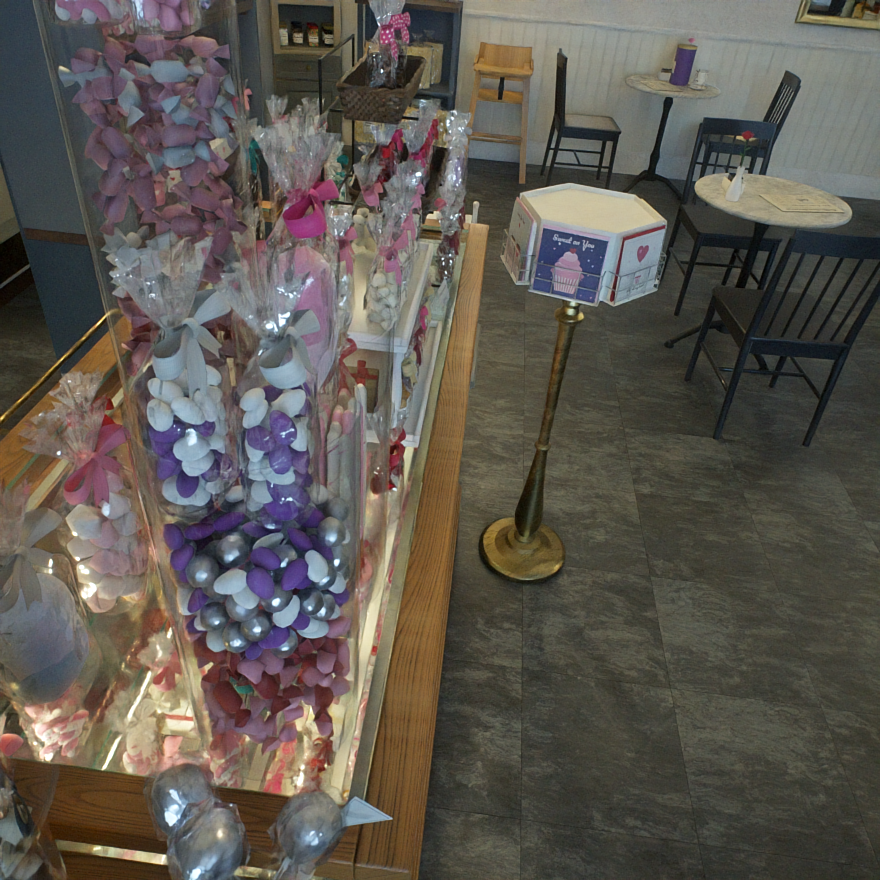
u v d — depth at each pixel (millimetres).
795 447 2899
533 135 5673
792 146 5531
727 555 2378
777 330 2713
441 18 5244
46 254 1926
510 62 5239
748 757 1808
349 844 602
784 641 2109
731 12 5055
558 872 1561
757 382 3289
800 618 2183
